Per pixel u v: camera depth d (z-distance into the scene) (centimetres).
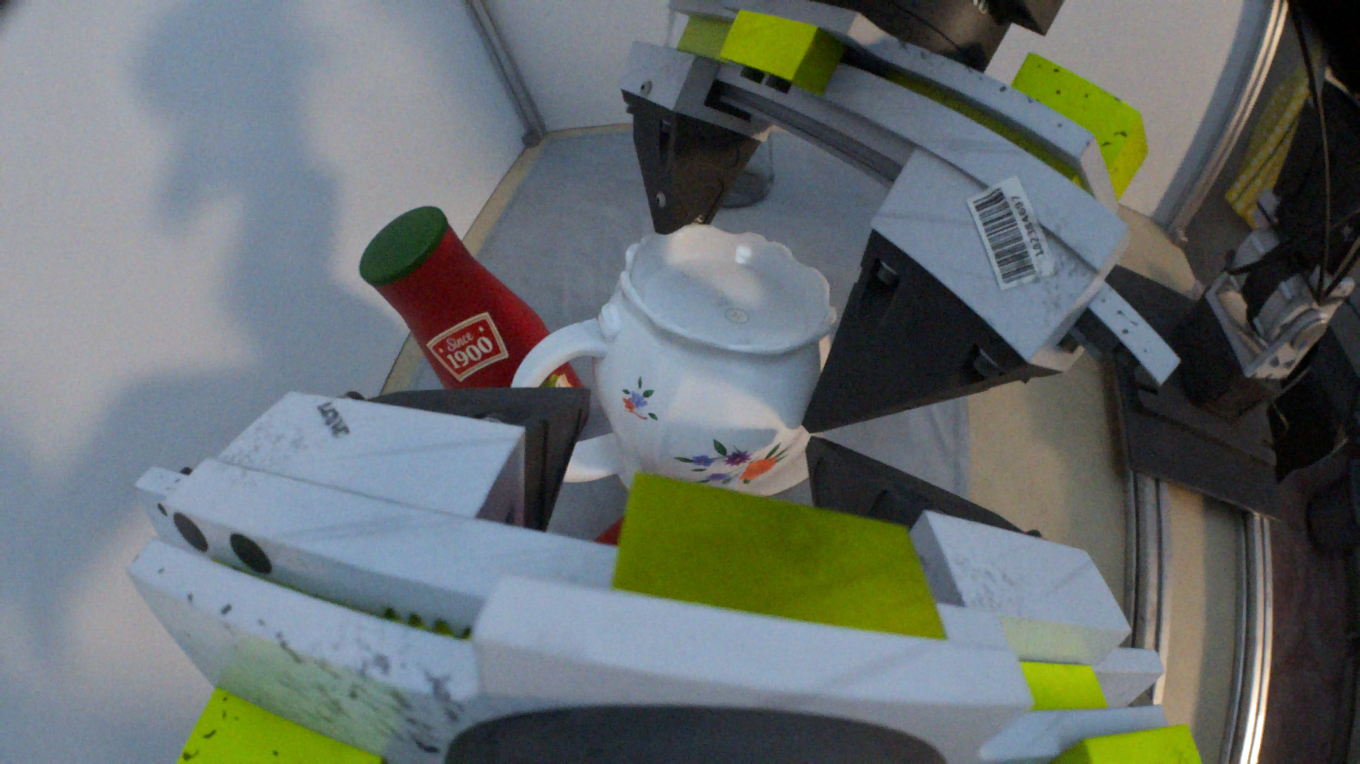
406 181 40.6
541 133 55.5
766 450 14.6
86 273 15.2
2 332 10.1
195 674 29.0
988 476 31.3
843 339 10.9
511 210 51.3
